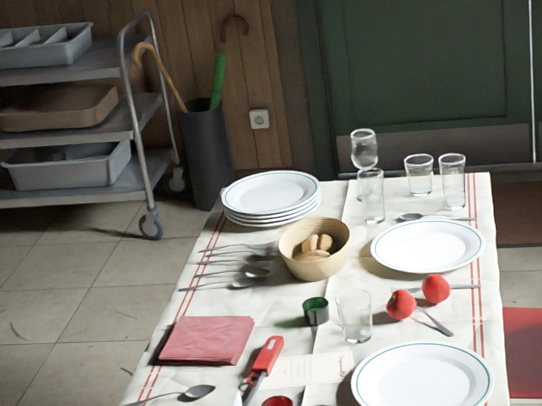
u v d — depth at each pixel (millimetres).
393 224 2629
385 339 2151
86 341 3746
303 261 2366
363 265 2453
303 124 4654
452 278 2342
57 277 4243
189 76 4632
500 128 4573
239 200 2786
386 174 4736
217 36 4530
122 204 4838
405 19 4447
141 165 4279
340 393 2000
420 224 2566
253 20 4473
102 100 4376
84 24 4471
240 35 4511
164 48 4595
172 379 2123
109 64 4187
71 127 4328
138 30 4579
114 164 4451
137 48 4207
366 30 4495
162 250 4336
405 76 4555
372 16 4464
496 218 4180
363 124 4683
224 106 4669
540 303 3568
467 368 1997
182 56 4597
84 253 4413
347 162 4761
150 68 4647
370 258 2480
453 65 4499
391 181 2872
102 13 4572
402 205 2723
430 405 1915
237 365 2137
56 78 4173
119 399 3382
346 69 4572
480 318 2176
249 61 4556
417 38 4474
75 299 4048
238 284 2443
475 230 2490
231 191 2823
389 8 4438
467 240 2469
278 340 2161
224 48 4549
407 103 4607
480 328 2142
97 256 4370
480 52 4456
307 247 2496
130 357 3605
